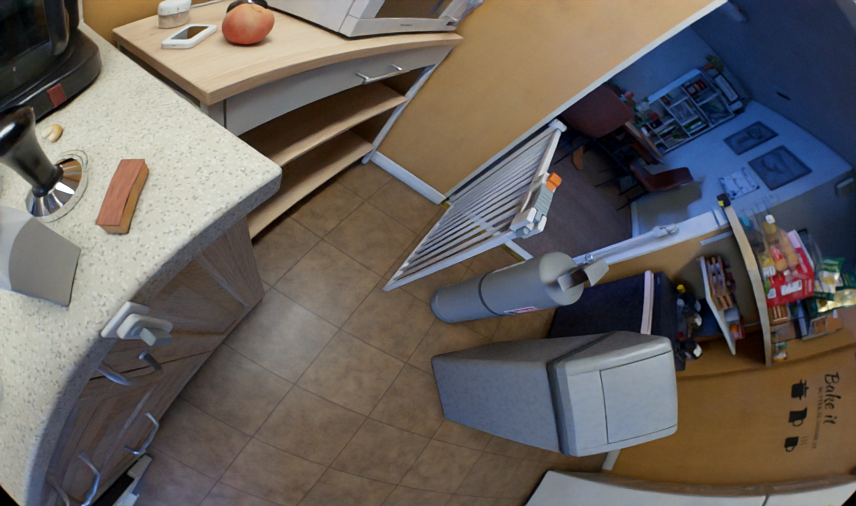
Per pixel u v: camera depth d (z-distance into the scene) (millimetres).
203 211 146
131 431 251
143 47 192
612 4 424
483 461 943
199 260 246
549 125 922
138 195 123
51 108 76
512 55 713
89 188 103
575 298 745
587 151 3009
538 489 898
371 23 377
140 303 119
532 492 926
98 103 114
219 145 166
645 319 966
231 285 407
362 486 692
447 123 1050
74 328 74
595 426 483
